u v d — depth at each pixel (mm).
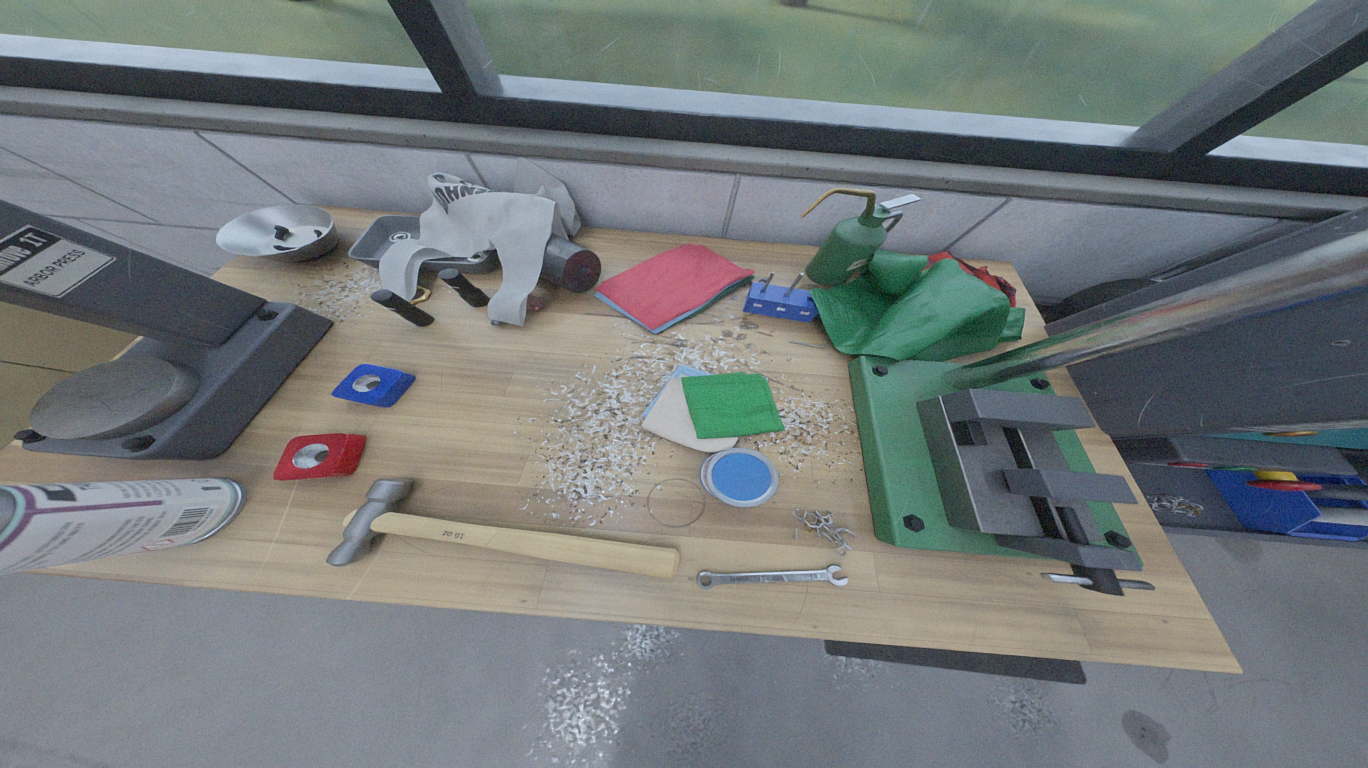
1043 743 837
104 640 863
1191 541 1099
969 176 369
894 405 312
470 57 337
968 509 245
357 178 435
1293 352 239
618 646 900
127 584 924
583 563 245
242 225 398
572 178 408
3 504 177
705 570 261
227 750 774
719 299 410
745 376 351
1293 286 147
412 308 344
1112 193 369
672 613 247
